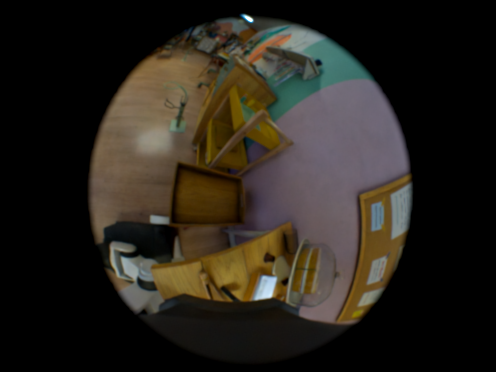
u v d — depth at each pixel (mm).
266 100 571
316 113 375
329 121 327
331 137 337
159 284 73
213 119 604
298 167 493
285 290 331
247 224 787
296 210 496
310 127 419
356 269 176
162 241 393
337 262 276
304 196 466
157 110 541
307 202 451
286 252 394
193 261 149
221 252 207
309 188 446
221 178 567
